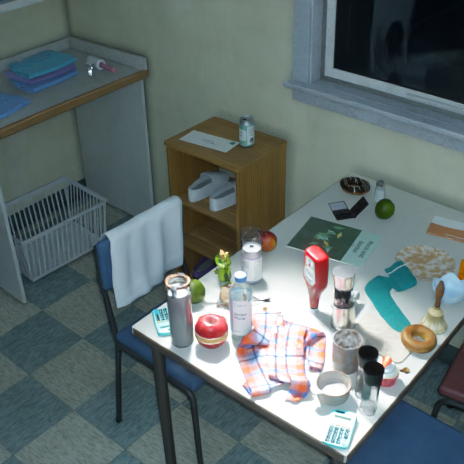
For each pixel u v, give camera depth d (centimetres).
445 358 291.4
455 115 247.2
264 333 195.1
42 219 375.2
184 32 309.7
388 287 215.3
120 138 371.2
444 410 269.8
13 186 372.3
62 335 310.8
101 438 261.2
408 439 199.2
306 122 286.6
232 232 327.7
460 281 210.9
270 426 265.7
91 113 379.0
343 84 273.7
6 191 369.7
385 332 197.8
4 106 296.8
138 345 235.3
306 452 254.7
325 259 193.2
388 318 202.8
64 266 354.9
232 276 221.8
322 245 234.5
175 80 327.4
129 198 390.0
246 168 278.0
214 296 213.5
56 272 350.6
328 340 196.1
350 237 238.3
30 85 315.4
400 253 227.6
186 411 272.7
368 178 273.5
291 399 176.4
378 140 266.9
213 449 256.7
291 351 189.8
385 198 246.5
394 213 251.7
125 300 238.1
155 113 347.5
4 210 302.0
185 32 309.3
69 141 392.5
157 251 242.0
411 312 205.5
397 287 215.1
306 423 170.9
